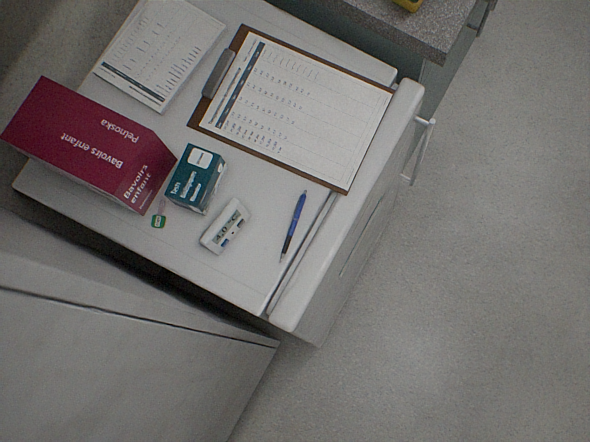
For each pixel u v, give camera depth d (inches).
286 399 64.73
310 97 35.54
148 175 31.82
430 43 34.39
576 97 74.28
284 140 34.91
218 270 33.37
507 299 68.77
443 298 68.19
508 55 74.62
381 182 39.01
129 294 20.33
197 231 33.67
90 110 30.01
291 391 64.93
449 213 70.15
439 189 70.60
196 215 33.84
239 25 36.22
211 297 66.13
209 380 39.40
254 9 36.49
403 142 39.74
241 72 35.48
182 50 35.12
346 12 35.45
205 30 35.47
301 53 36.07
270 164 34.74
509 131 72.70
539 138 72.85
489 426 65.92
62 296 16.18
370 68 36.37
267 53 35.84
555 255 70.22
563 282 69.68
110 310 19.60
